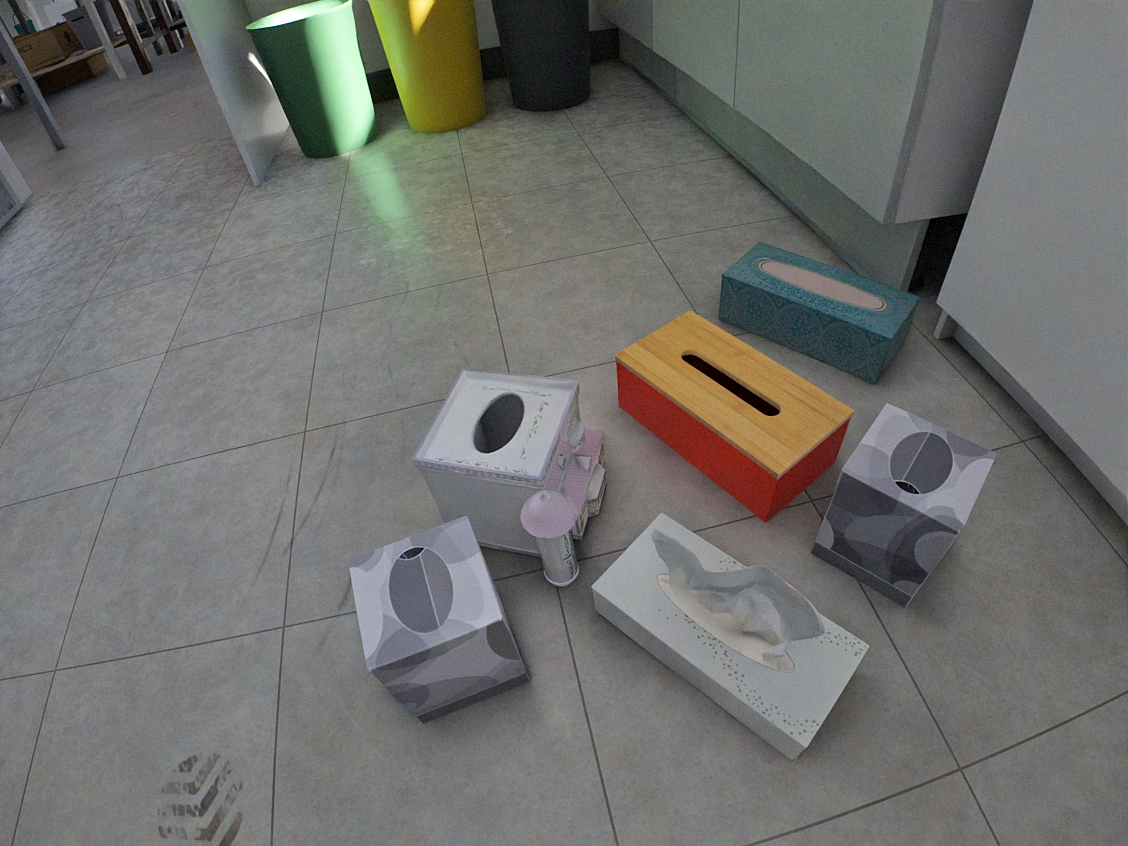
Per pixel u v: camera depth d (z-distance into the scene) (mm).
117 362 995
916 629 539
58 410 921
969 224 669
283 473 764
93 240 1415
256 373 918
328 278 1092
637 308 923
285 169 1532
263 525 708
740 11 948
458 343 910
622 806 469
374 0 1321
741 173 1214
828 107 793
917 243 785
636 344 728
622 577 561
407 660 439
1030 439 674
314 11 1463
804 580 590
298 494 736
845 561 578
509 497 567
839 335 754
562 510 525
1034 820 412
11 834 468
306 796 493
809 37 784
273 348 959
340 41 1362
